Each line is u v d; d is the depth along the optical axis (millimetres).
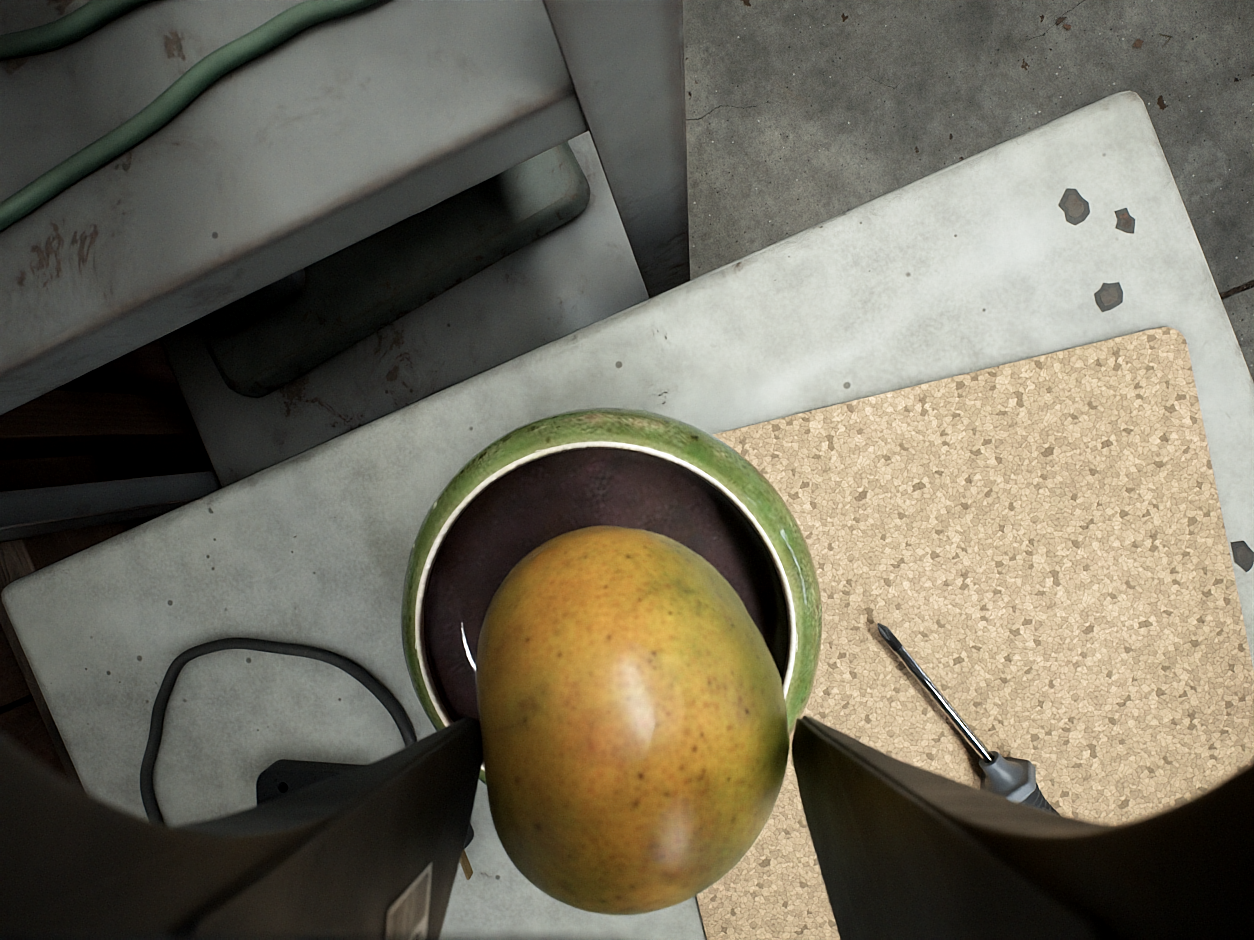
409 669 298
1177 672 318
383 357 600
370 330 580
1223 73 979
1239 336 1000
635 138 232
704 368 335
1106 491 316
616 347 339
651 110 217
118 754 383
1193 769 320
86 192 213
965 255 319
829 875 121
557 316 582
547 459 321
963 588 325
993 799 85
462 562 330
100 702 382
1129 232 311
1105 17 991
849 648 333
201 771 378
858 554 329
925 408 322
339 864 81
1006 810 80
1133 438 313
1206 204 993
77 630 381
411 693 362
